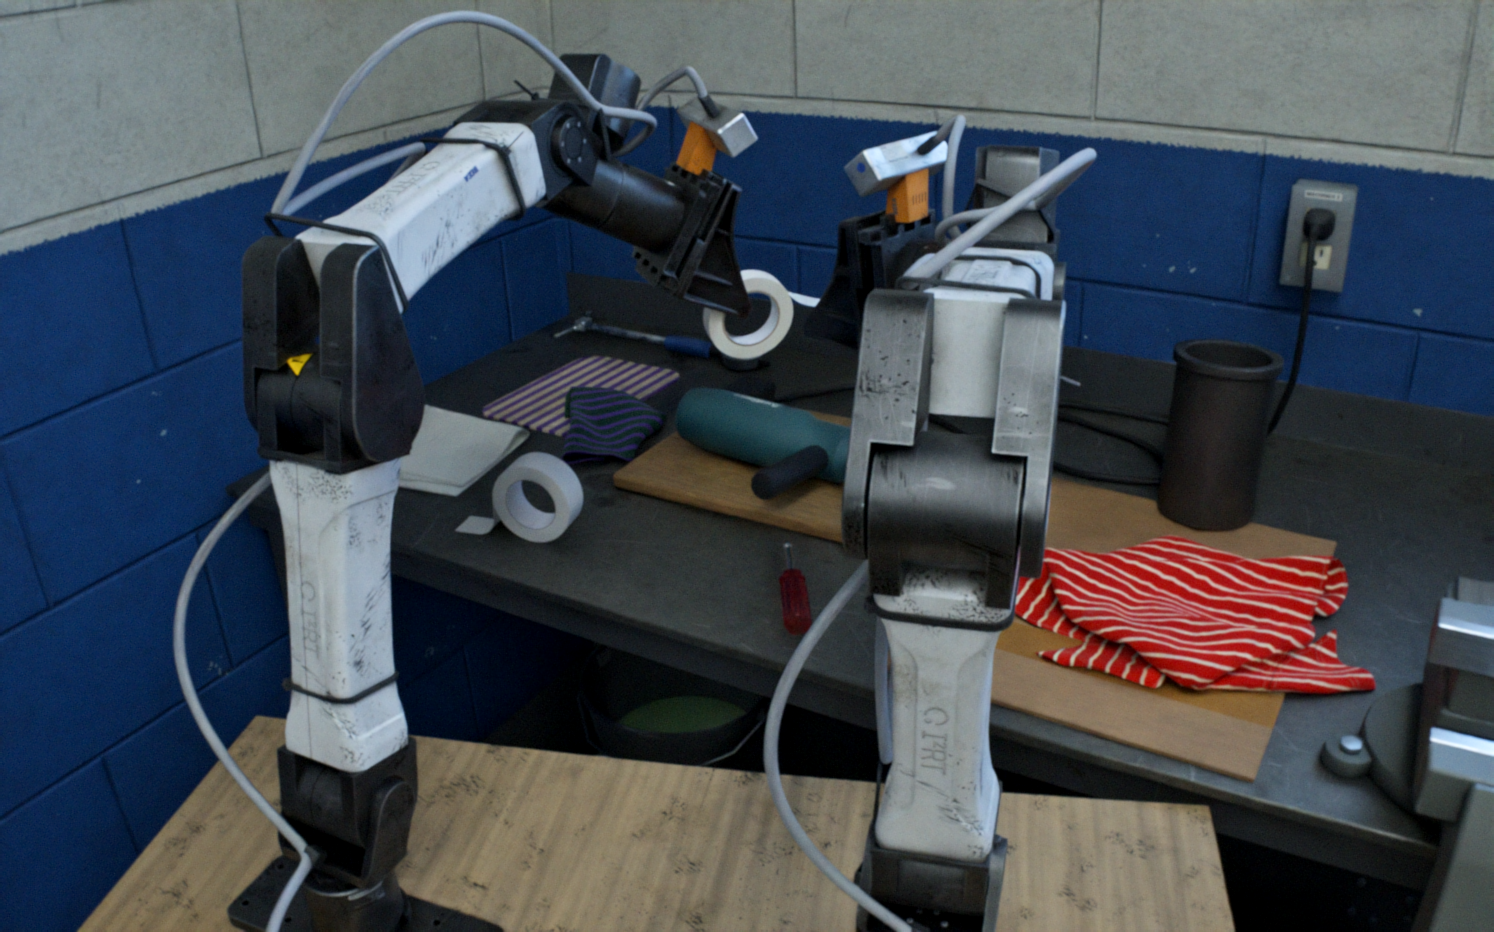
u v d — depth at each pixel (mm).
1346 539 1188
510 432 1473
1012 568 525
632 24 1674
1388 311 1306
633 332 1782
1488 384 1276
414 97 1577
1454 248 1242
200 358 1365
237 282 1390
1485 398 1283
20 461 1188
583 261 1891
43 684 1255
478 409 1590
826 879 838
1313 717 933
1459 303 1261
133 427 1302
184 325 1336
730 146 897
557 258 1914
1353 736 884
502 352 1786
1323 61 1240
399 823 757
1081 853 846
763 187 1672
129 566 1330
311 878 759
